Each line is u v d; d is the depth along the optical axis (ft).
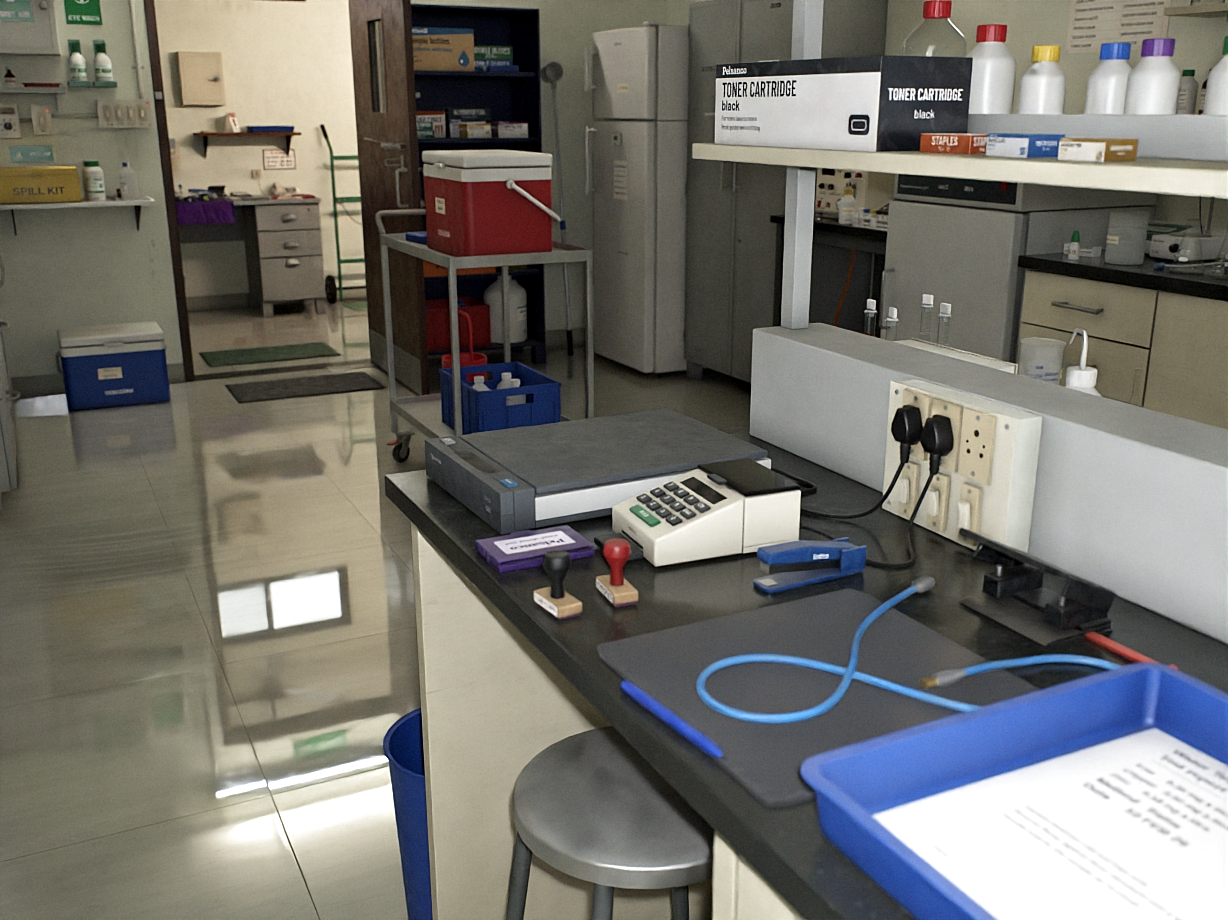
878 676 3.262
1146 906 2.314
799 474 5.106
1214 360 9.936
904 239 13.286
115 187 18.182
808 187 5.377
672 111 18.449
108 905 6.670
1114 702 2.950
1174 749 2.881
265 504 13.418
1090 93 4.205
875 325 17.083
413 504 4.732
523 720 5.600
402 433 14.929
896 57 4.116
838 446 5.084
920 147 4.131
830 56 15.984
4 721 8.667
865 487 4.932
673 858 4.001
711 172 18.069
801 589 3.885
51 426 16.687
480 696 5.457
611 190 19.662
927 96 4.223
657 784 4.432
